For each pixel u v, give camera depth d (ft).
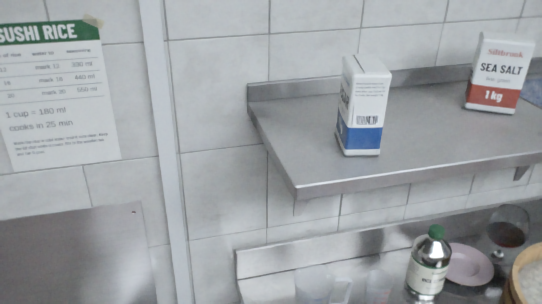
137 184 3.417
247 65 3.177
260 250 3.972
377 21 3.268
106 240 3.568
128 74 2.992
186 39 2.983
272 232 4.010
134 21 2.837
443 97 3.382
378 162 2.590
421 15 3.337
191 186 3.552
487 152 2.703
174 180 3.399
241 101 3.301
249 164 3.592
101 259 3.646
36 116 2.952
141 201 3.500
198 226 3.763
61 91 2.915
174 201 3.492
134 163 3.324
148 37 2.836
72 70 2.868
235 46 3.087
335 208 4.065
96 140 3.140
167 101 3.077
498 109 3.129
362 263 4.280
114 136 3.160
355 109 2.479
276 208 3.886
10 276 3.501
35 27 2.692
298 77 3.325
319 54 3.278
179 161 3.416
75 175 3.249
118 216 3.487
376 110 2.486
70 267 3.606
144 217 3.580
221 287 4.182
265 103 3.247
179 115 3.229
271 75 3.261
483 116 3.118
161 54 2.909
